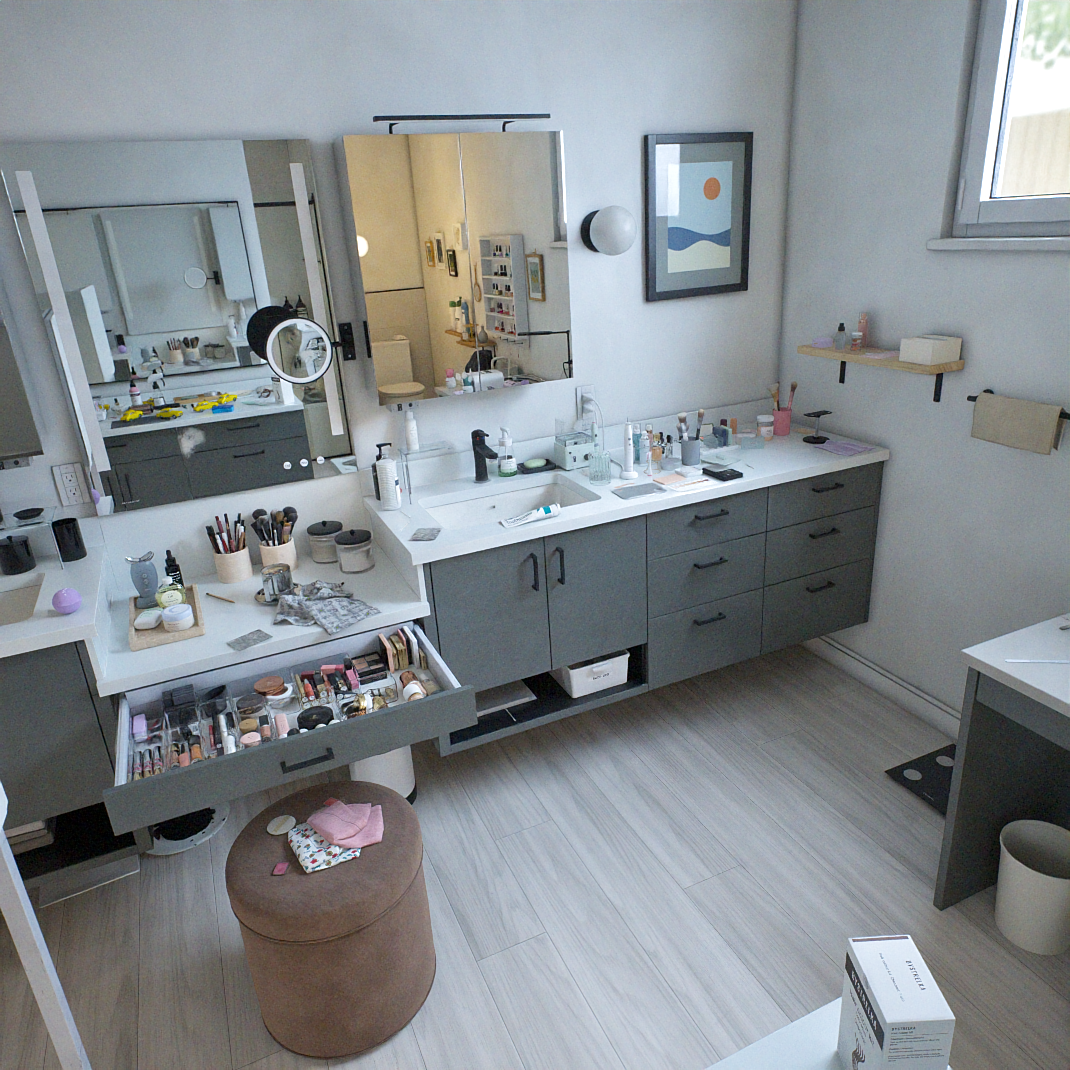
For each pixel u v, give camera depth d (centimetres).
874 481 278.2
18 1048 188.4
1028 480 230.7
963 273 236.0
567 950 203.5
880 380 271.5
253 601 227.5
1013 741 197.2
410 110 232.5
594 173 260.7
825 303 286.9
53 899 227.5
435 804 257.4
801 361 303.6
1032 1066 170.5
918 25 233.6
